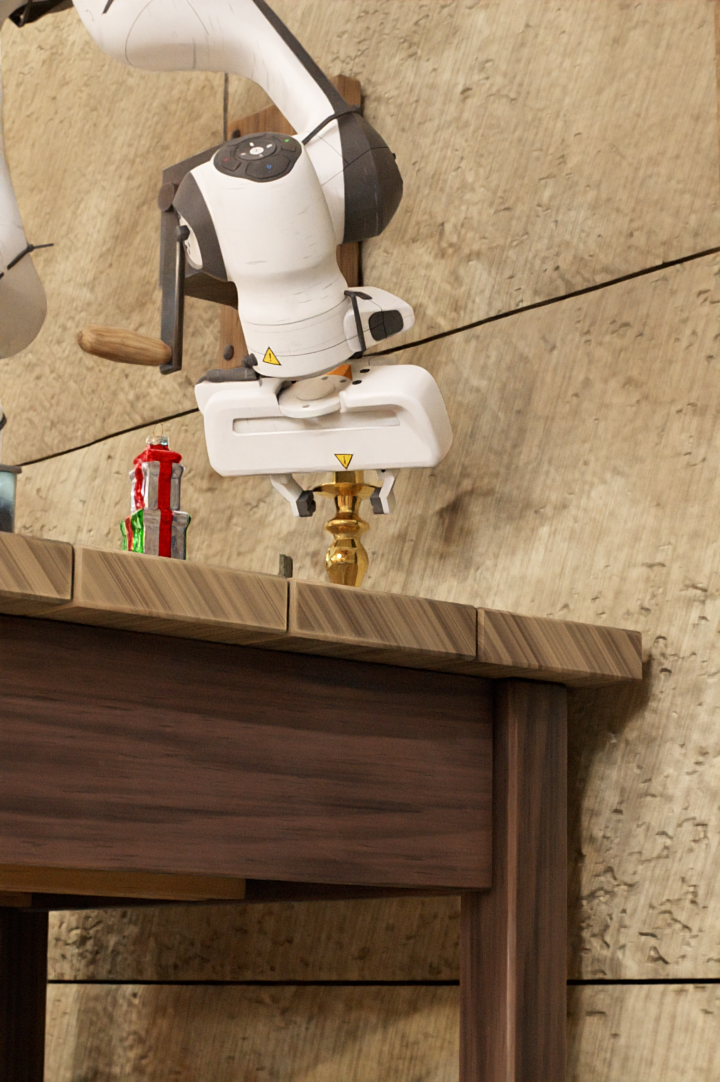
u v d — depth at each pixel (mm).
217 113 2410
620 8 1968
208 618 1559
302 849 1657
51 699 1544
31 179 2689
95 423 2515
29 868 1896
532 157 2031
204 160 2185
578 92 1997
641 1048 1794
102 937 2370
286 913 2146
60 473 2555
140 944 2318
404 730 1732
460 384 2065
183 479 2365
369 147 1908
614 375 1916
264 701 1654
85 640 1567
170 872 1586
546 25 2041
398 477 2111
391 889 1884
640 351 1897
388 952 2033
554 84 2022
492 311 2051
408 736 1733
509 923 1748
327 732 1686
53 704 1544
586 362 1946
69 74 2654
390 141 2193
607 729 1868
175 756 1600
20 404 2642
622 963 1822
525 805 1770
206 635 1609
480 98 2097
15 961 2298
